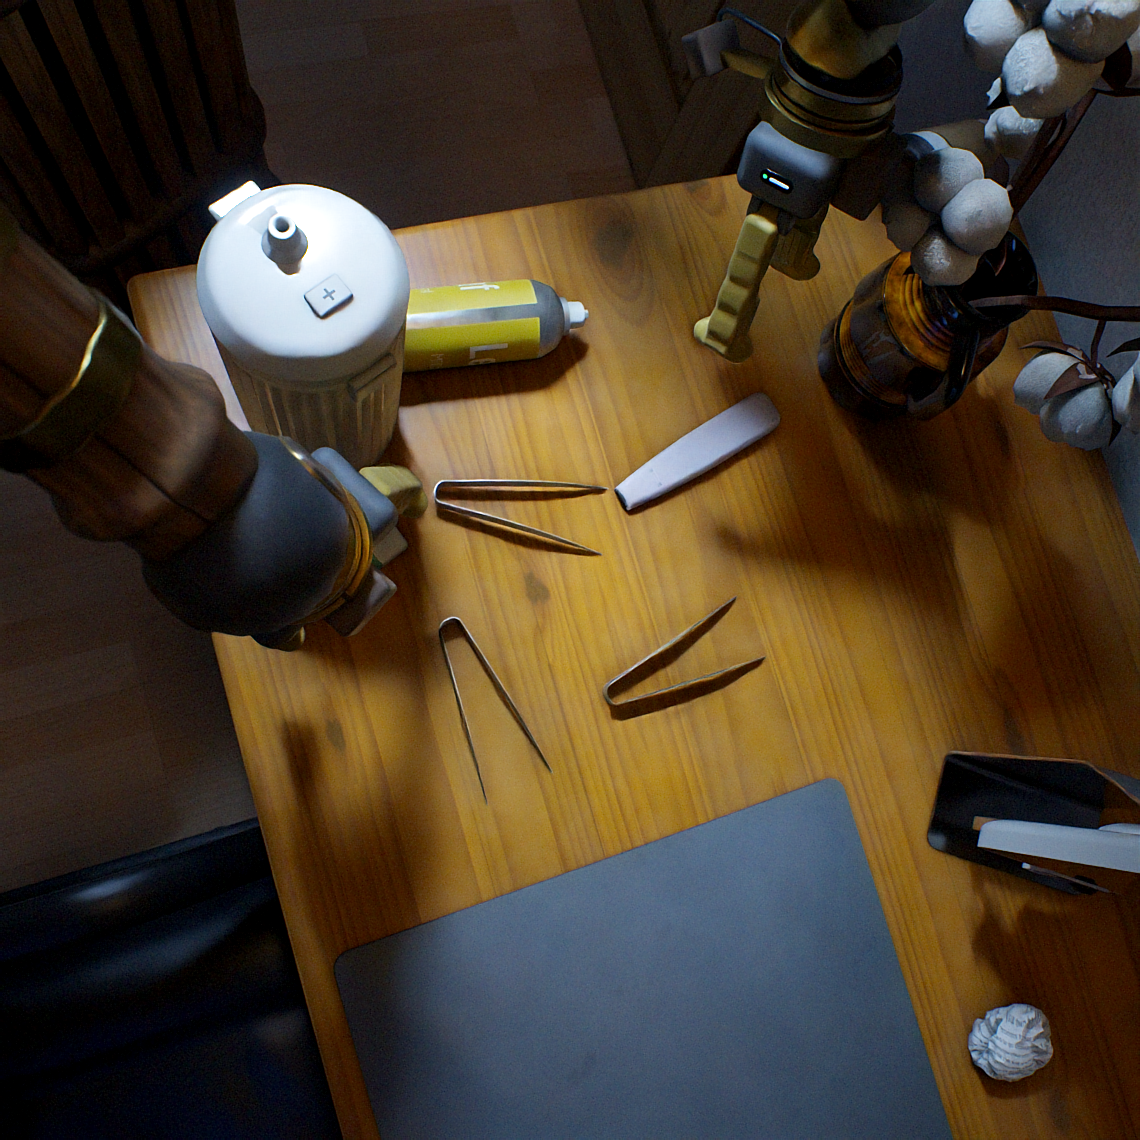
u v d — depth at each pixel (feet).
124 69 2.290
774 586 2.361
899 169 2.486
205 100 2.678
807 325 2.497
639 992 2.128
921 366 2.154
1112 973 2.391
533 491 2.270
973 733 2.413
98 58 2.295
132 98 2.391
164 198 2.866
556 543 2.262
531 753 2.172
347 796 2.074
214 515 0.974
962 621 2.456
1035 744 2.446
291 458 1.059
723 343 1.831
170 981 2.389
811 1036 2.194
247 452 1.004
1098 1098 2.330
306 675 2.096
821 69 1.433
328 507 1.071
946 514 2.496
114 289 3.071
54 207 2.534
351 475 1.407
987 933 2.336
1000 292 2.126
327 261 1.509
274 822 2.035
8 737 4.156
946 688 2.416
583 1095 2.068
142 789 4.239
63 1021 2.322
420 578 2.182
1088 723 2.489
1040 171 1.892
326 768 2.074
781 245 1.968
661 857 2.187
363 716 2.108
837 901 2.258
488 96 5.133
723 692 2.290
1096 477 2.616
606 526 2.294
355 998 2.004
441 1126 1.998
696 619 2.305
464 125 5.076
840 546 2.416
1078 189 2.587
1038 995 2.339
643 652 2.264
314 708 2.089
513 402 2.295
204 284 1.489
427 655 2.158
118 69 2.288
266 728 2.062
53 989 2.346
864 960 2.249
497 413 2.282
